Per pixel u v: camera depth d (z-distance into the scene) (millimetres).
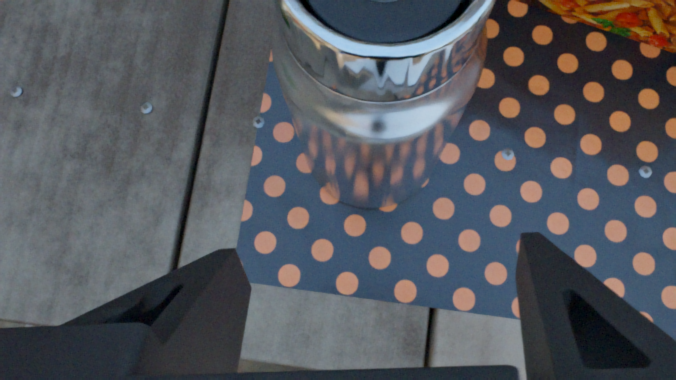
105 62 347
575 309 117
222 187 331
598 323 112
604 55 346
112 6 355
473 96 341
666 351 103
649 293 317
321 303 317
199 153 338
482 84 342
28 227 327
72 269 322
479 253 322
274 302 317
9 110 341
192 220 327
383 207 327
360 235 324
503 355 311
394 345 312
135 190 331
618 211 326
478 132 336
